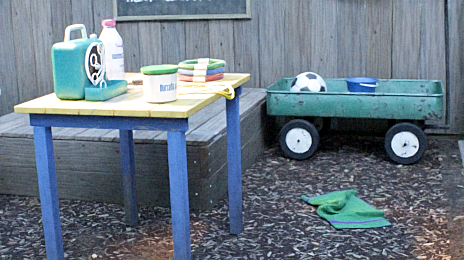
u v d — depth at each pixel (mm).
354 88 3029
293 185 2607
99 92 1639
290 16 3332
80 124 1620
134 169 2198
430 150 3061
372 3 3203
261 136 3089
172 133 1548
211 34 3470
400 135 2808
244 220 2241
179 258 1618
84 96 1668
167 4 3492
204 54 3505
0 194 2587
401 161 2825
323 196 2455
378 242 2012
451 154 2979
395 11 3181
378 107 2810
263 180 2685
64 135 2444
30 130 2540
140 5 3536
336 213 2239
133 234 2129
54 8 3696
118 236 2125
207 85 1814
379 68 3264
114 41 1871
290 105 2918
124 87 1749
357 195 2460
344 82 3225
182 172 1566
